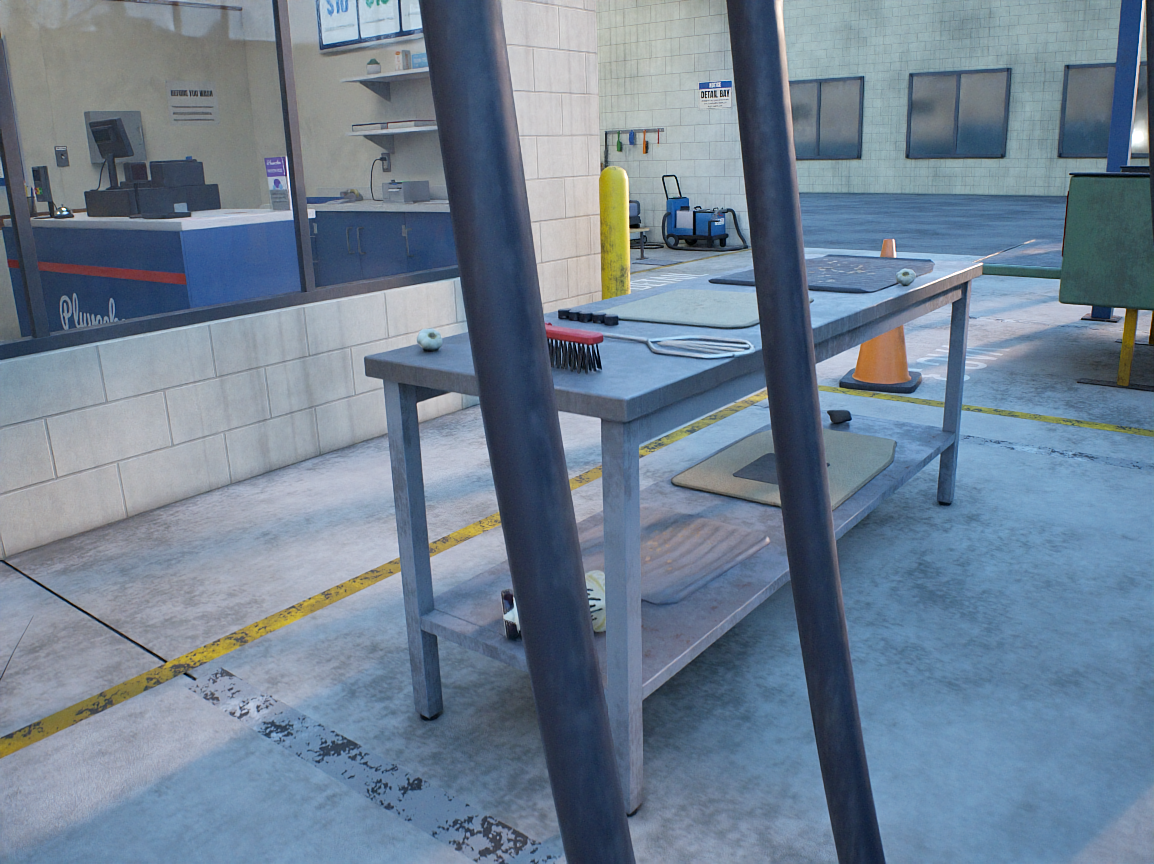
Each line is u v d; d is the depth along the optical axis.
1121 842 1.514
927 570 2.551
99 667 2.180
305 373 3.615
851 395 4.363
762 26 0.728
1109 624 2.219
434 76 0.494
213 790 1.736
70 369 2.896
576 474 3.417
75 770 1.798
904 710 1.919
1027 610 2.307
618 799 0.579
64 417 2.903
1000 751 1.771
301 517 3.088
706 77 10.851
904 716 1.899
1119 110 5.644
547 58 4.434
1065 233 4.208
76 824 1.644
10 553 2.827
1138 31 5.472
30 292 2.820
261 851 1.576
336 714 1.976
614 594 1.521
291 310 3.520
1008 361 4.939
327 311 3.653
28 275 2.808
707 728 1.889
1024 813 1.599
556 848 1.569
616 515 1.477
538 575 0.541
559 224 4.691
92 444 2.988
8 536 2.815
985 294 7.139
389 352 1.762
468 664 2.160
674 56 11.037
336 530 2.970
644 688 1.602
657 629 1.785
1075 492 3.070
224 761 1.823
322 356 3.667
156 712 1.994
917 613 2.318
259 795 1.721
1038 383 4.472
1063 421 3.850
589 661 0.560
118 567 2.736
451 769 1.786
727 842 1.569
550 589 0.542
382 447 3.811
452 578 2.607
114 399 3.025
